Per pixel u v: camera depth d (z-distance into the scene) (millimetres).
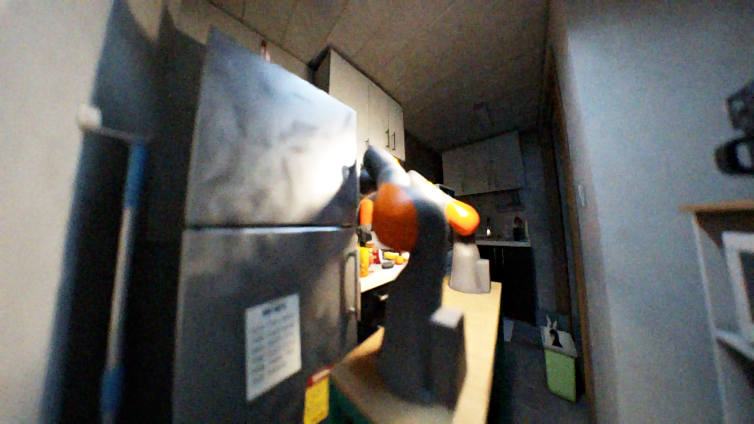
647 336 561
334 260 663
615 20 651
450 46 1273
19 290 235
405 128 2452
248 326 443
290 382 507
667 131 555
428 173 2985
